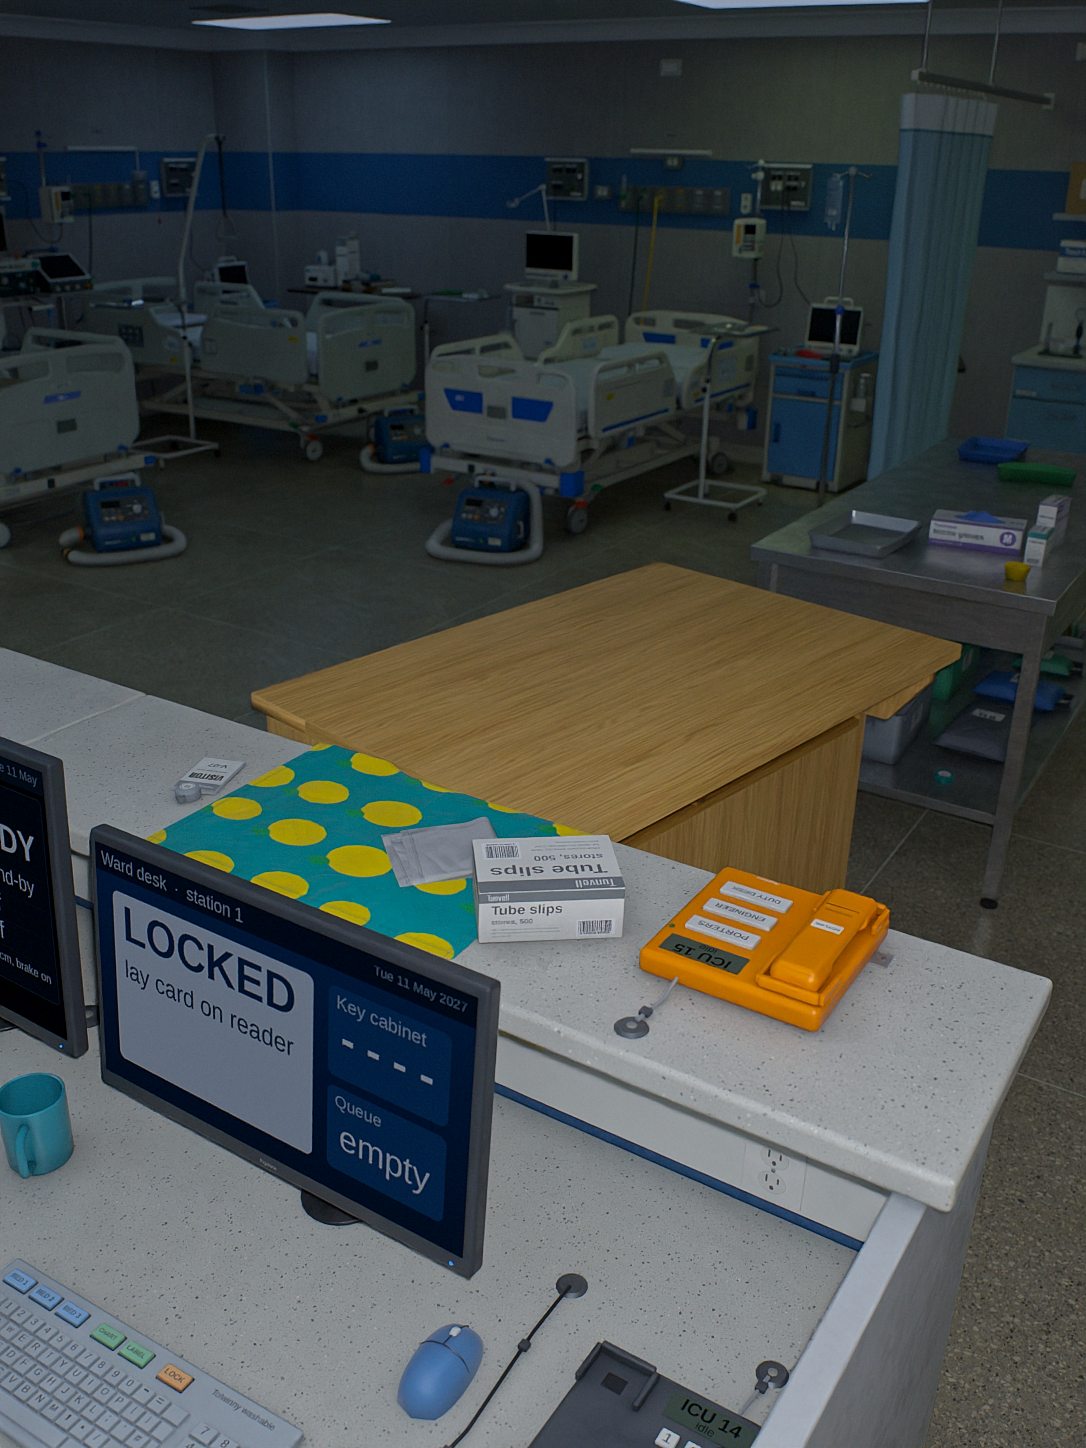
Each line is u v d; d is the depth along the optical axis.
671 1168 1.537
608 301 8.575
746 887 1.370
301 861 1.470
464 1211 1.209
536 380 6.292
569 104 8.250
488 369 7.116
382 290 9.021
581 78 8.147
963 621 3.285
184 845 1.498
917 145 5.242
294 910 1.239
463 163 8.806
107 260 8.955
